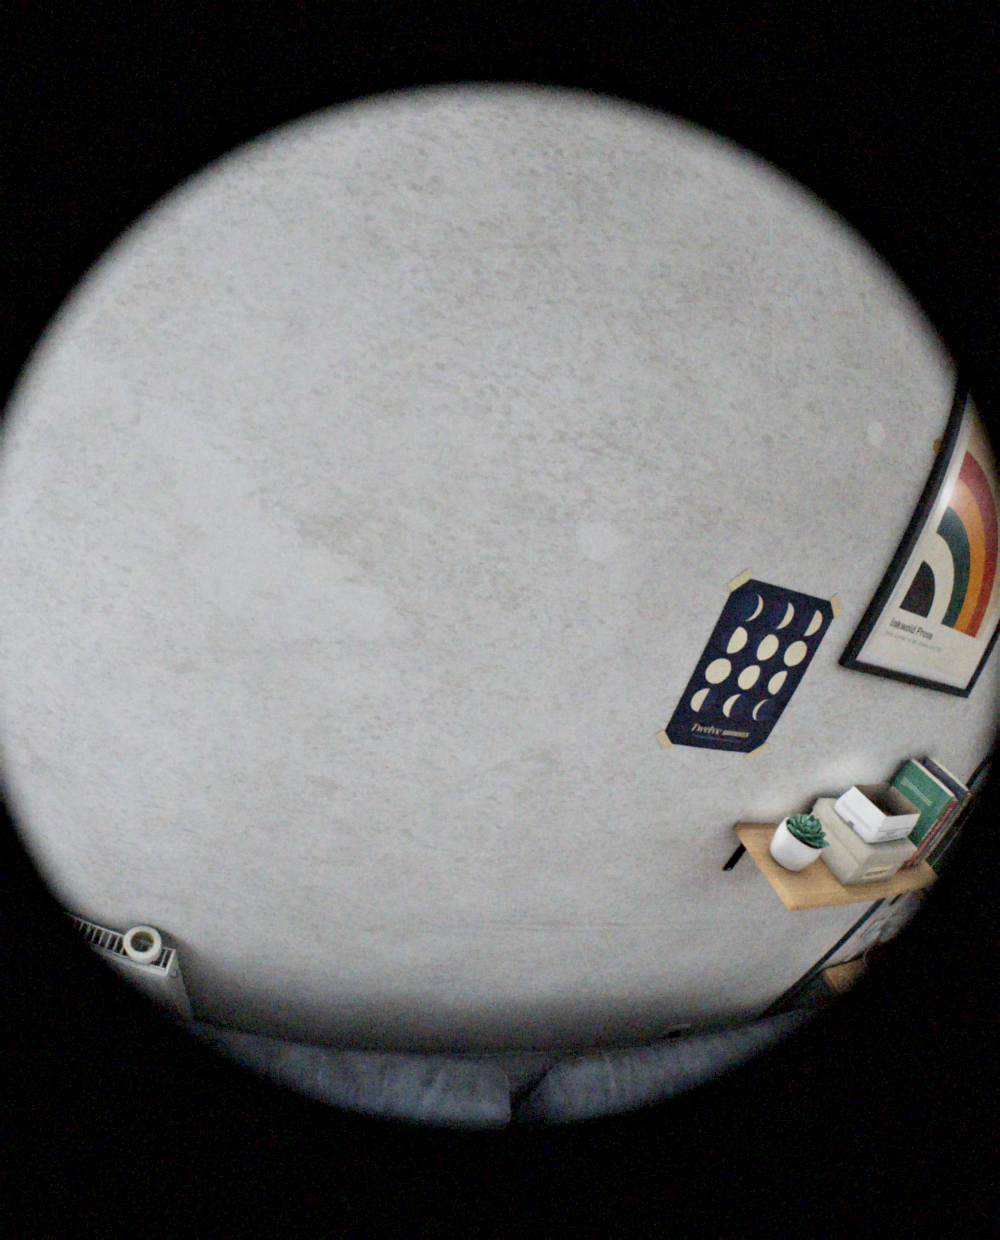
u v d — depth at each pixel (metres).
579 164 0.422
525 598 0.610
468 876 0.813
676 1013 1.193
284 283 0.439
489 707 0.672
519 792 0.744
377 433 0.510
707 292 0.486
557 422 0.528
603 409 0.527
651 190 0.438
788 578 0.646
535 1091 0.770
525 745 0.707
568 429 0.532
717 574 0.629
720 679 0.699
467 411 0.512
